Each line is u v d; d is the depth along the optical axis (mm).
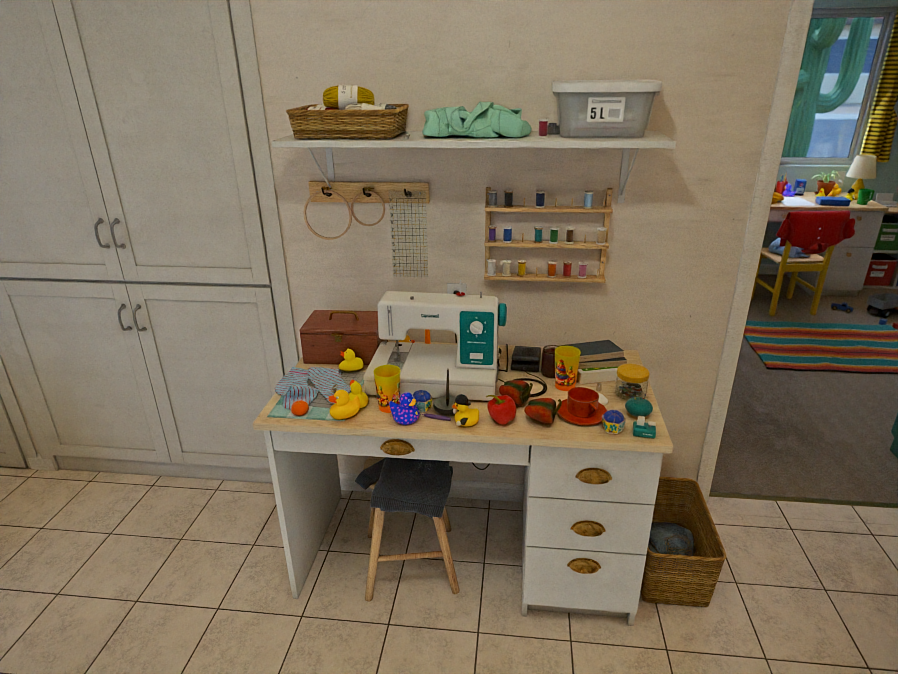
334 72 1920
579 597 1935
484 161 1983
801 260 4181
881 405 3205
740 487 2616
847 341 3903
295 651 1921
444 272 2164
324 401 1865
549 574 1908
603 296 2133
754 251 1995
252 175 2074
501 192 2020
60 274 2329
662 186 1952
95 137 2081
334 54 1898
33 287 2369
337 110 1730
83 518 2494
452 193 2040
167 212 2177
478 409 1816
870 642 1923
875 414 3127
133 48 1949
